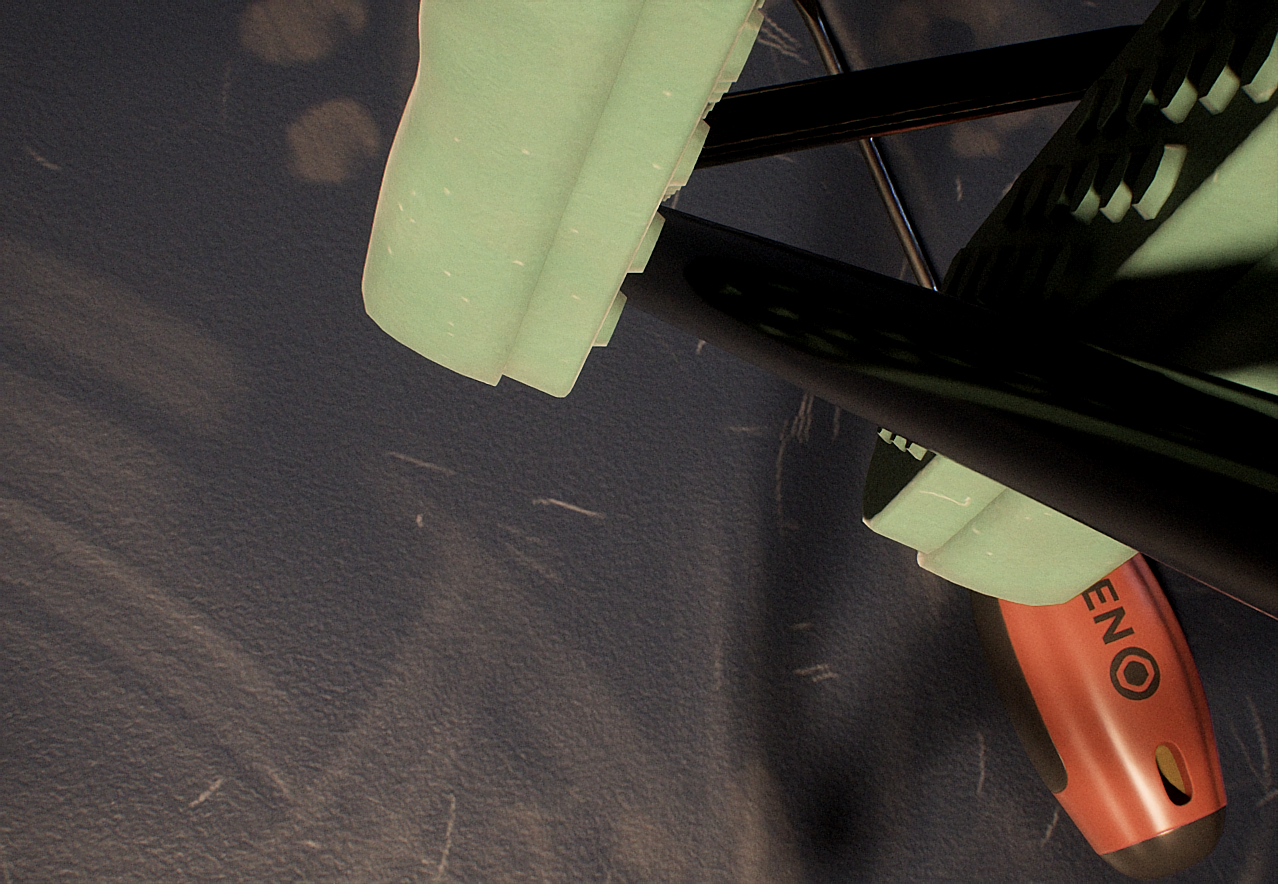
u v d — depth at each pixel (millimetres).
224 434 307
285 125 321
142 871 290
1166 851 296
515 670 306
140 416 305
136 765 293
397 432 312
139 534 301
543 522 313
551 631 309
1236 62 71
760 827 308
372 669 302
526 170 83
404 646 304
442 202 89
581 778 304
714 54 73
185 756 295
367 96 325
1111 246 79
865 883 309
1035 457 71
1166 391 65
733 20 71
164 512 303
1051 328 76
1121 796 296
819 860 308
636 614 312
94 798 291
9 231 309
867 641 317
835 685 315
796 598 316
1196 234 72
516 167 83
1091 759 297
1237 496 59
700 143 85
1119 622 298
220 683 298
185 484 304
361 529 307
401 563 307
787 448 322
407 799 299
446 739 302
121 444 304
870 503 106
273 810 296
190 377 308
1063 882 314
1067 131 96
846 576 319
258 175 318
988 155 342
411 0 330
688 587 314
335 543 306
